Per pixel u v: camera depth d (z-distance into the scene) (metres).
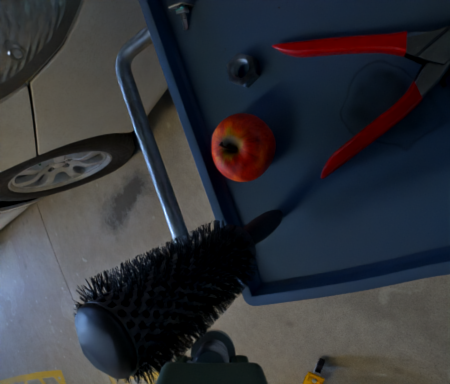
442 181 0.243
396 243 0.270
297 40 0.283
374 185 0.272
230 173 0.279
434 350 0.963
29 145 0.801
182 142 1.320
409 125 0.249
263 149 0.267
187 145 1.310
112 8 0.639
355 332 1.084
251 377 0.078
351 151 0.259
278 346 1.253
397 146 0.257
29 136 0.771
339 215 0.291
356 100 0.267
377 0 0.244
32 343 2.422
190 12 0.332
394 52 0.233
